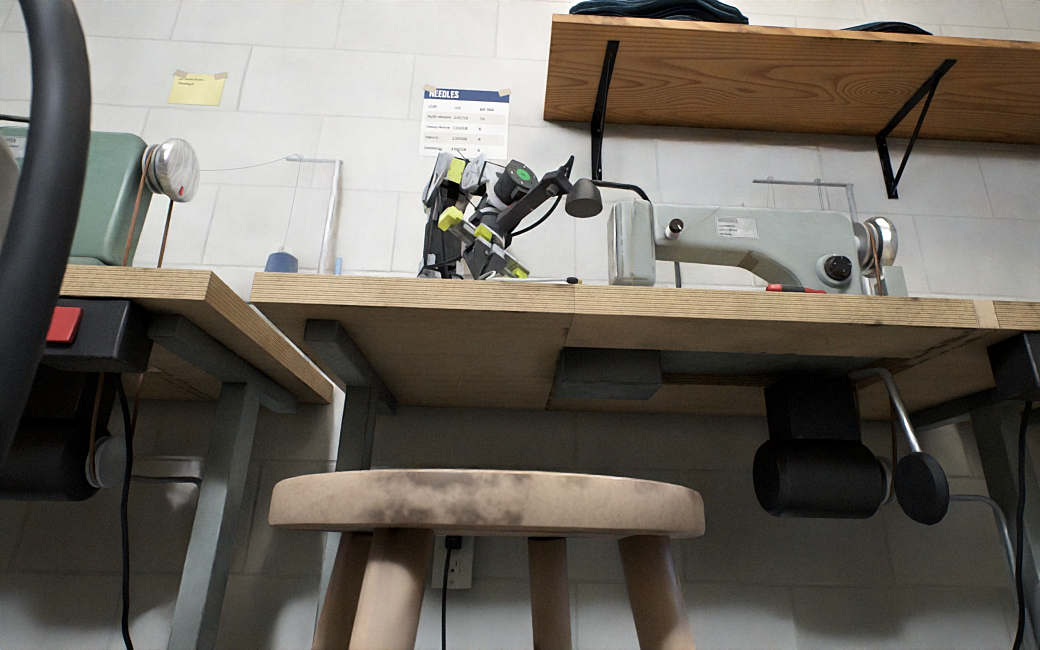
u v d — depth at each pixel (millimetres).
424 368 951
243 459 929
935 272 1394
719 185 1445
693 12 1284
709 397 1098
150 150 973
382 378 1013
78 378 894
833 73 1322
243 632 1063
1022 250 1428
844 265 937
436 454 1188
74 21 198
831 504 889
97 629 1052
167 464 1154
